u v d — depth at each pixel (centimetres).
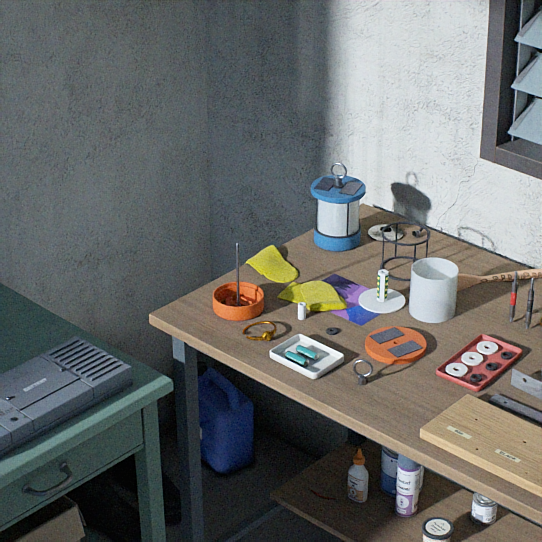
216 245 363.7
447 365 252.0
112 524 334.0
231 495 351.9
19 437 245.8
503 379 249.1
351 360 255.4
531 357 255.7
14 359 273.6
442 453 229.1
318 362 254.3
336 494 320.6
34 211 312.3
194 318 269.1
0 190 302.1
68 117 310.5
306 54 314.3
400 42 293.0
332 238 292.0
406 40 291.6
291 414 367.8
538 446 227.0
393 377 250.1
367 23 297.6
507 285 280.4
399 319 268.5
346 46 304.6
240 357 256.4
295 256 291.8
